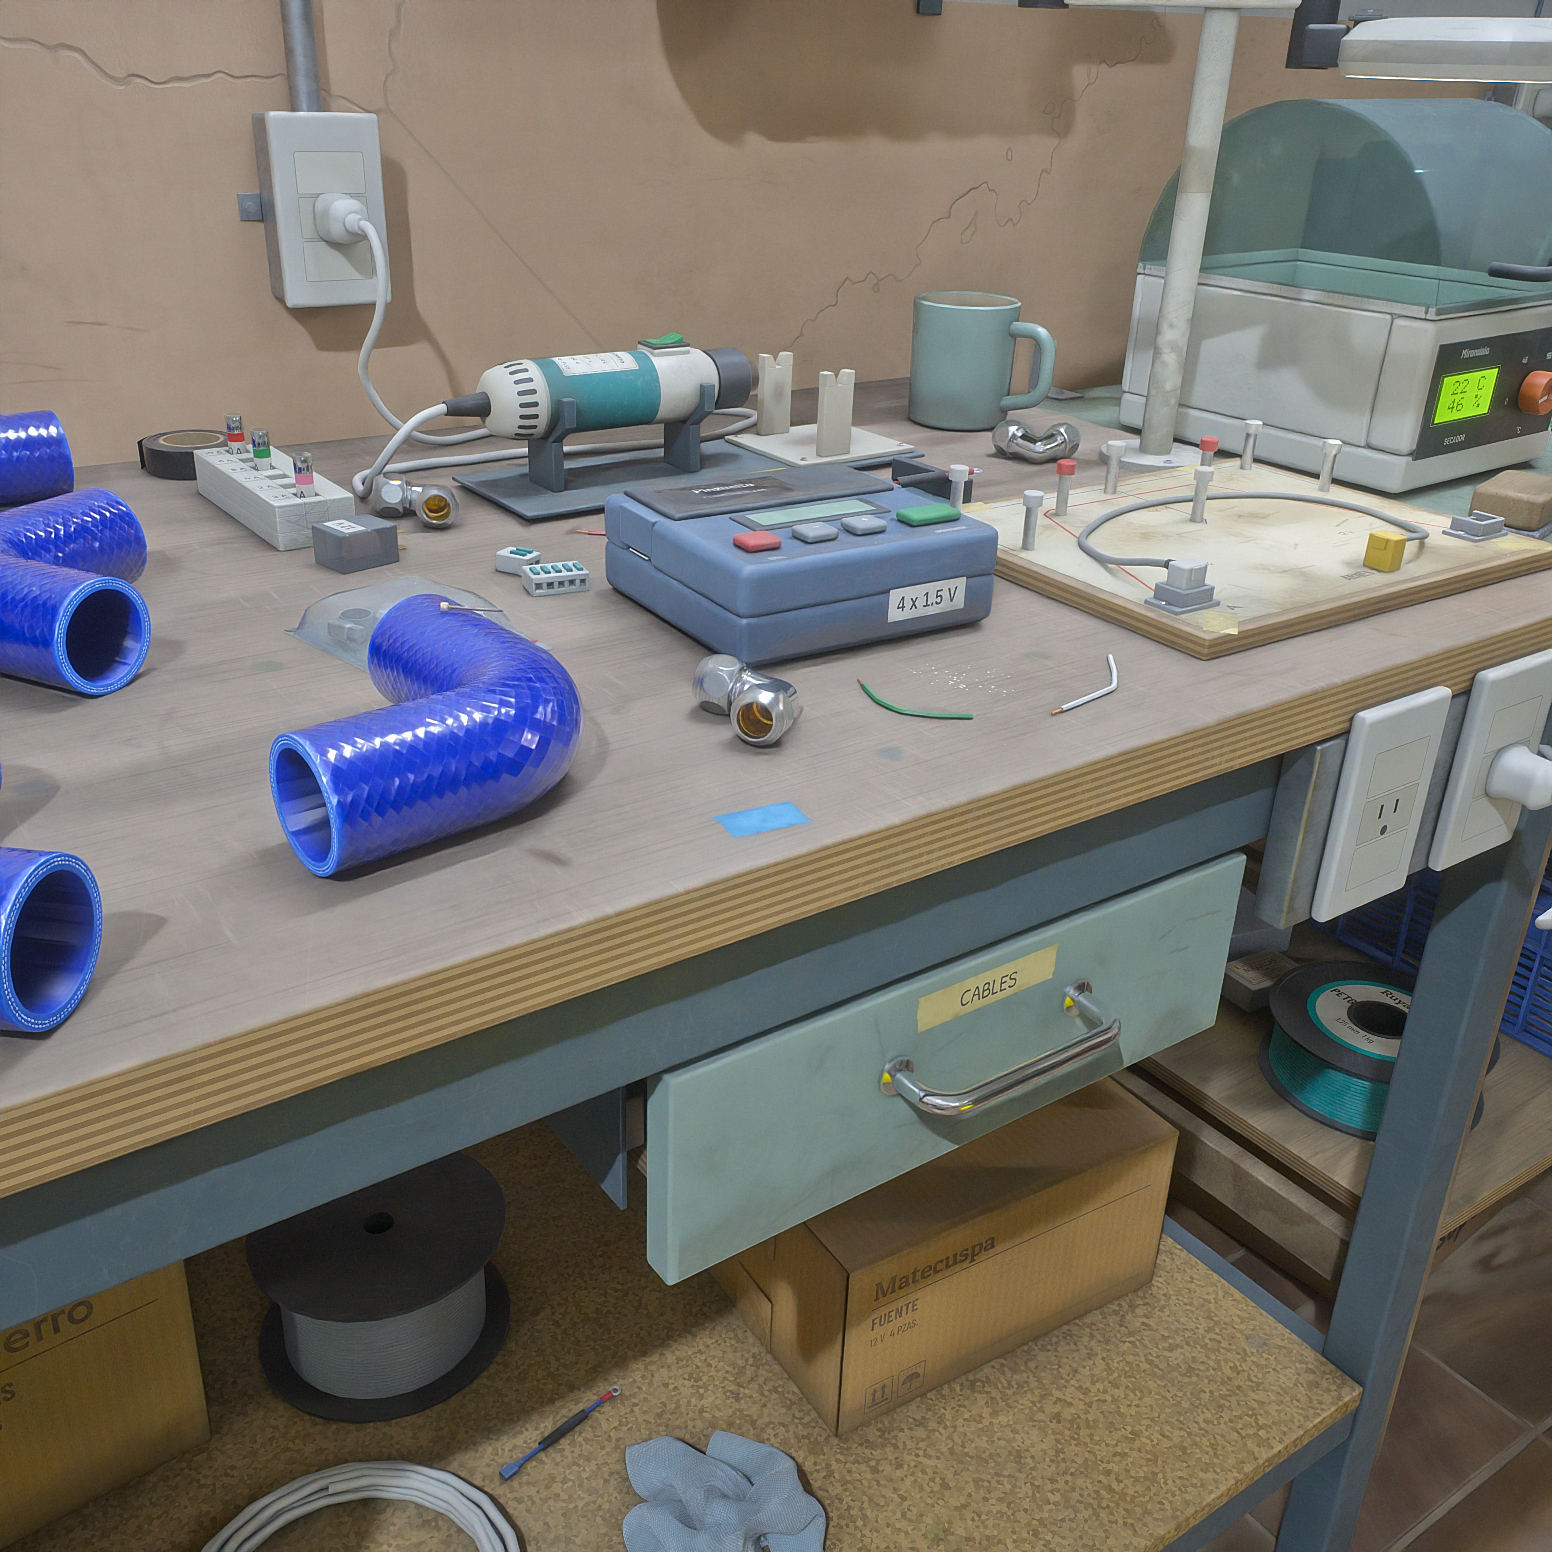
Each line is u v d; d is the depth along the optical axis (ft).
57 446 2.864
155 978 1.499
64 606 2.020
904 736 2.087
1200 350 3.977
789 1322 3.540
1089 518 2.954
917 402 3.782
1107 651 2.413
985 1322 3.593
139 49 2.993
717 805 1.878
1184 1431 3.518
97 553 2.371
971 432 3.762
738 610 2.216
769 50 3.777
